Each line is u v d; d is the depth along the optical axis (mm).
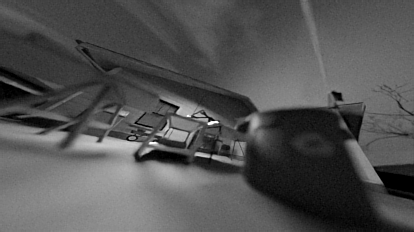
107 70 2784
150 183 313
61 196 187
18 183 199
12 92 3274
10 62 699
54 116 681
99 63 2503
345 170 366
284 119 552
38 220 136
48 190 196
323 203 319
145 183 307
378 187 1602
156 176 382
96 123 682
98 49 2052
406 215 542
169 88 3372
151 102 931
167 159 780
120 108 1099
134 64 2623
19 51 550
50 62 597
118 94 874
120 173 343
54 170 276
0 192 169
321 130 463
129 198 221
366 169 1775
